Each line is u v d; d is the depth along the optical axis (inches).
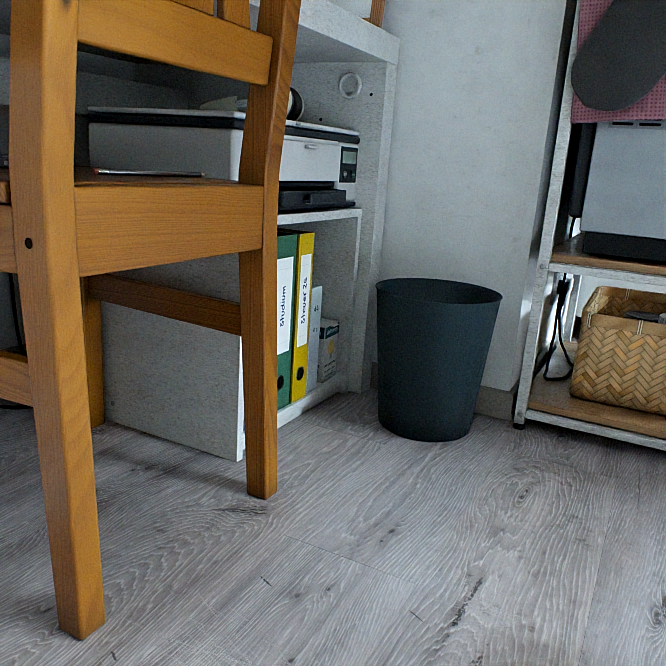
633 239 44.86
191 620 27.21
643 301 60.60
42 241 21.74
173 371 42.38
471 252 50.55
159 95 54.03
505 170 48.05
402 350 44.65
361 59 47.91
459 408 45.79
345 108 50.36
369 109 49.46
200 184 29.78
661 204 43.19
